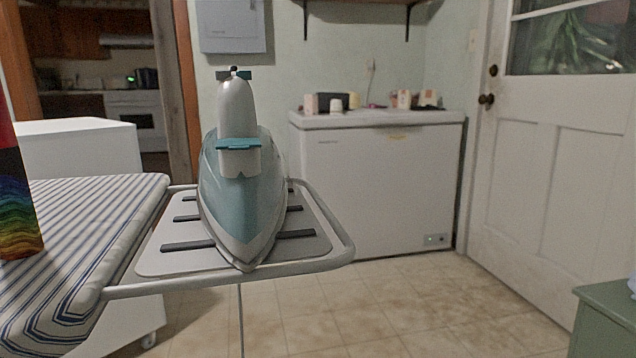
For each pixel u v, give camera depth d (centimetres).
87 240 30.6
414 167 198.0
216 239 31.2
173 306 170.0
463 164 209.1
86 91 488.1
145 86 498.0
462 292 178.0
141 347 144.0
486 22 178.8
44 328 20.4
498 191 185.2
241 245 26.8
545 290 158.3
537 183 158.2
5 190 26.0
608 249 129.2
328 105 194.0
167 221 38.0
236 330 153.1
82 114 496.6
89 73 538.6
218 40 201.2
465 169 204.7
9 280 24.5
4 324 20.1
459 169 213.4
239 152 28.4
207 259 29.8
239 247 27.1
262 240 28.8
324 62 227.5
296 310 165.8
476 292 177.9
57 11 484.4
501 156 181.1
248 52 206.5
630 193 120.4
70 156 110.4
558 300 152.0
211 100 218.1
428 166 199.9
